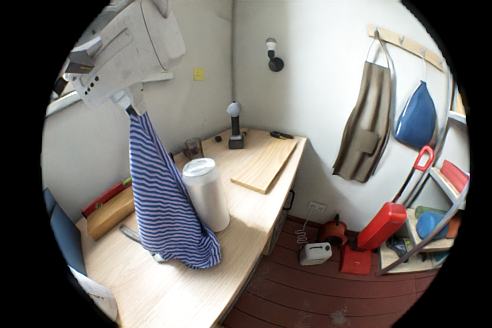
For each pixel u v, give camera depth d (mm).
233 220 282
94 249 108
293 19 466
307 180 953
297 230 1118
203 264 166
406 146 471
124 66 59
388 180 621
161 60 66
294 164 504
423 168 306
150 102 401
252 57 706
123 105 106
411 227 408
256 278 736
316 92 654
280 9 450
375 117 509
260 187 361
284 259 874
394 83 378
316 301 512
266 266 826
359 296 427
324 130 736
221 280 160
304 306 496
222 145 674
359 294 442
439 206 330
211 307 112
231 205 323
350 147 679
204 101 682
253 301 568
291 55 605
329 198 927
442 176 241
